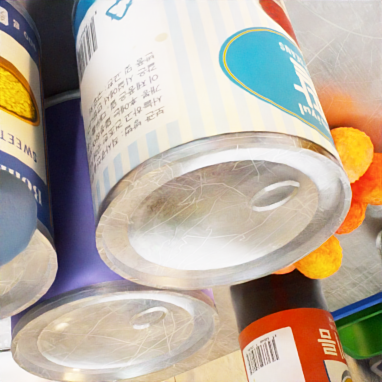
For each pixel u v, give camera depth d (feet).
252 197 0.912
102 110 0.935
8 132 0.918
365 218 1.779
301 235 1.021
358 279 2.043
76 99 1.248
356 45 1.289
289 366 1.681
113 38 0.968
